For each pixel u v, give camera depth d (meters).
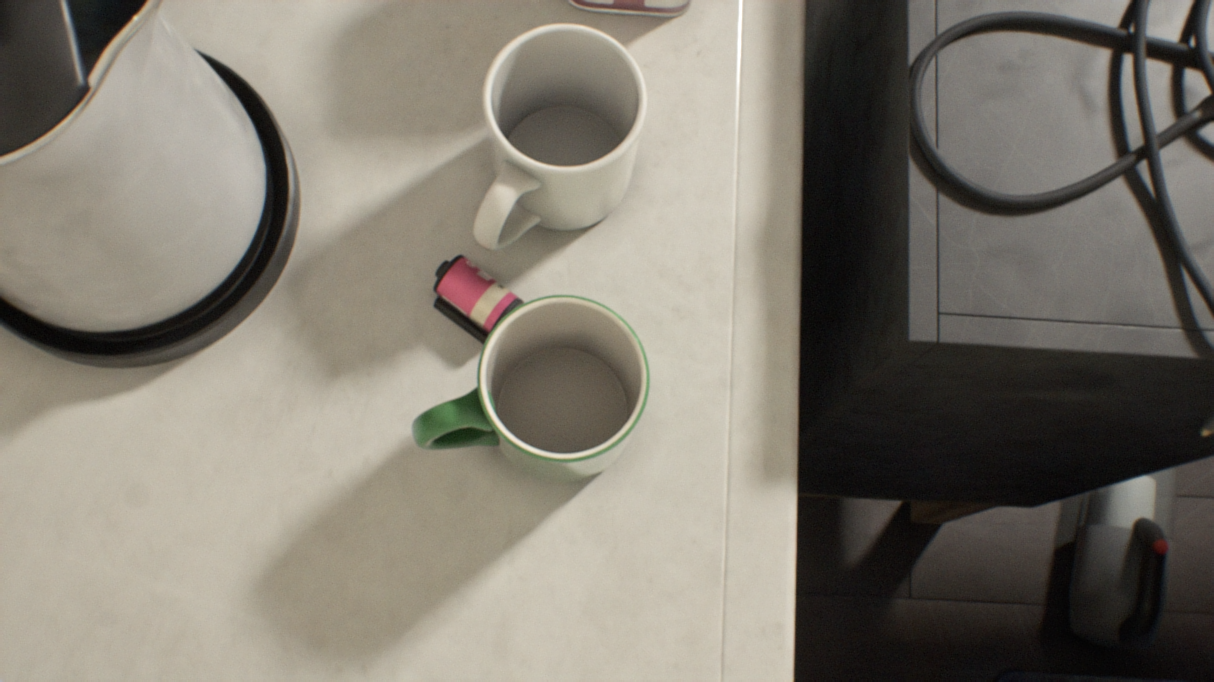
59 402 0.668
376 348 0.684
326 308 0.688
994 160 0.655
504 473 0.673
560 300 0.598
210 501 0.661
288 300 0.688
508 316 0.594
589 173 0.617
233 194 0.622
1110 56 0.672
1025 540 1.542
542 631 0.656
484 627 0.655
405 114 0.716
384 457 0.671
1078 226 0.649
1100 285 0.643
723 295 0.703
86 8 0.620
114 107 0.503
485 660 0.651
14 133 0.473
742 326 0.699
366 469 0.669
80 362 0.665
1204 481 1.572
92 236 0.550
